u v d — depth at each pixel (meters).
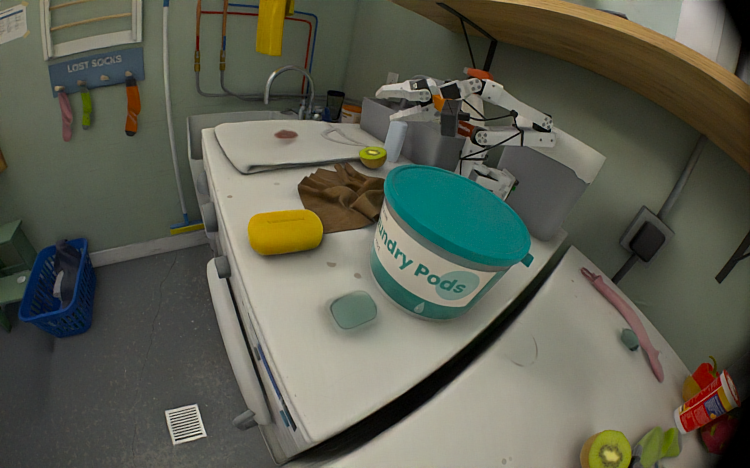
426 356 0.204
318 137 0.596
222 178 0.394
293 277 0.258
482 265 0.266
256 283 0.244
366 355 0.200
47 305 0.938
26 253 0.815
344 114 1.076
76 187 0.956
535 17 0.289
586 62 0.341
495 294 0.275
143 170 1.130
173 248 1.501
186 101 1.044
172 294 1.257
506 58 0.580
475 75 0.501
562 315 0.260
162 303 1.197
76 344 0.857
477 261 0.167
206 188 0.541
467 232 0.185
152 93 0.933
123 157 1.030
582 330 0.239
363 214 0.361
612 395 0.153
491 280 0.188
